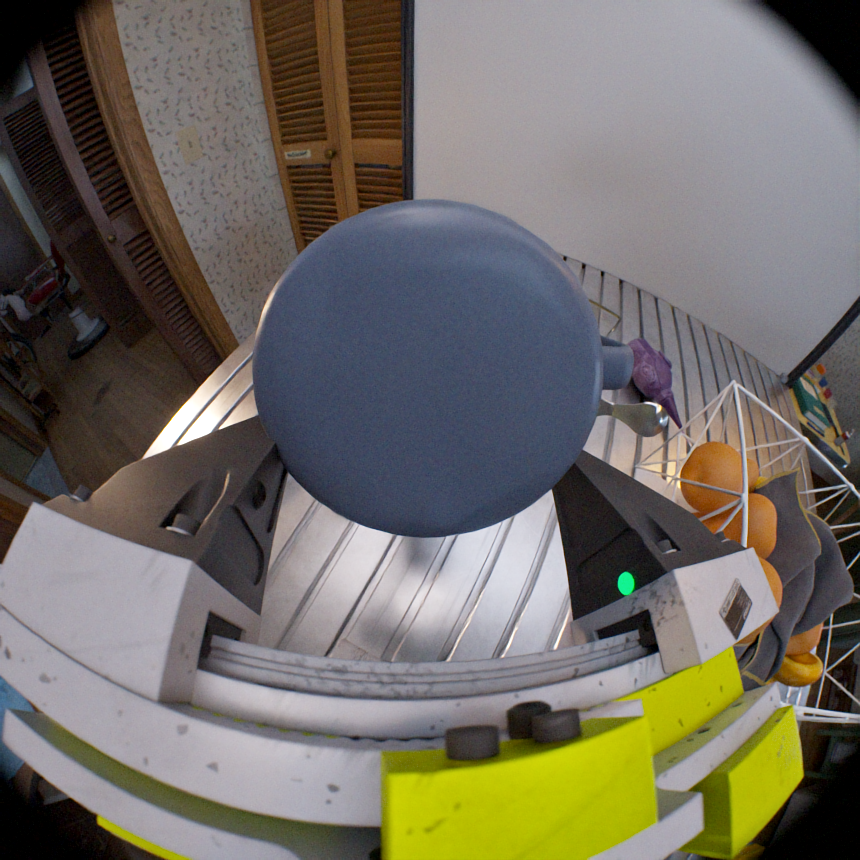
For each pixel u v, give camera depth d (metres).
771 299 0.359
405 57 0.337
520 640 0.238
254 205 0.860
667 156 0.311
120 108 0.267
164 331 0.958
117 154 0.369
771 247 0.294
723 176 0.271
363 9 0.305
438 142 0.496
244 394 0.382
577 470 0.085
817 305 0.281
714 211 0.330
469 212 0.050
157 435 1.317
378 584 0.266
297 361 0.062
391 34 0.364
